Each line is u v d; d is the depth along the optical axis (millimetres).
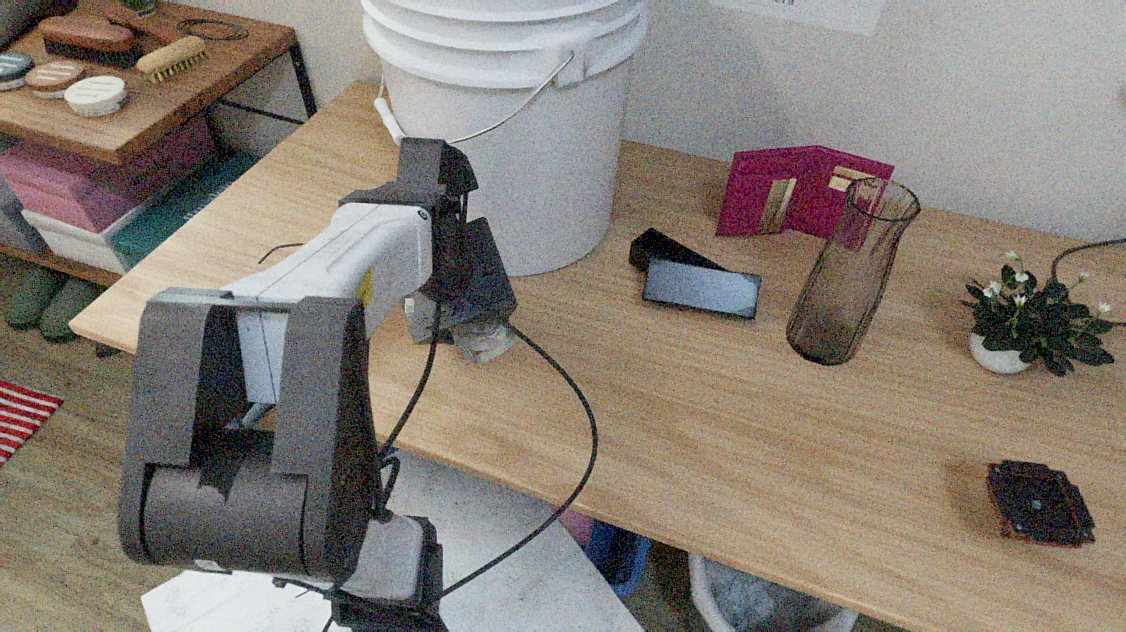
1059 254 888
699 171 1006
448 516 699
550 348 767
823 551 611
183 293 304
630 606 1290
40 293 1721
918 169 957
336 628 622
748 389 734
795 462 673
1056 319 722
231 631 618
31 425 1523
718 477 660
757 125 997
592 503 639
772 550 611
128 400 1588
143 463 287
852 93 918
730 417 708
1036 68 821
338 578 301
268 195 946
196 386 289
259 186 960
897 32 848
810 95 940
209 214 916
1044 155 885
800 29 886
